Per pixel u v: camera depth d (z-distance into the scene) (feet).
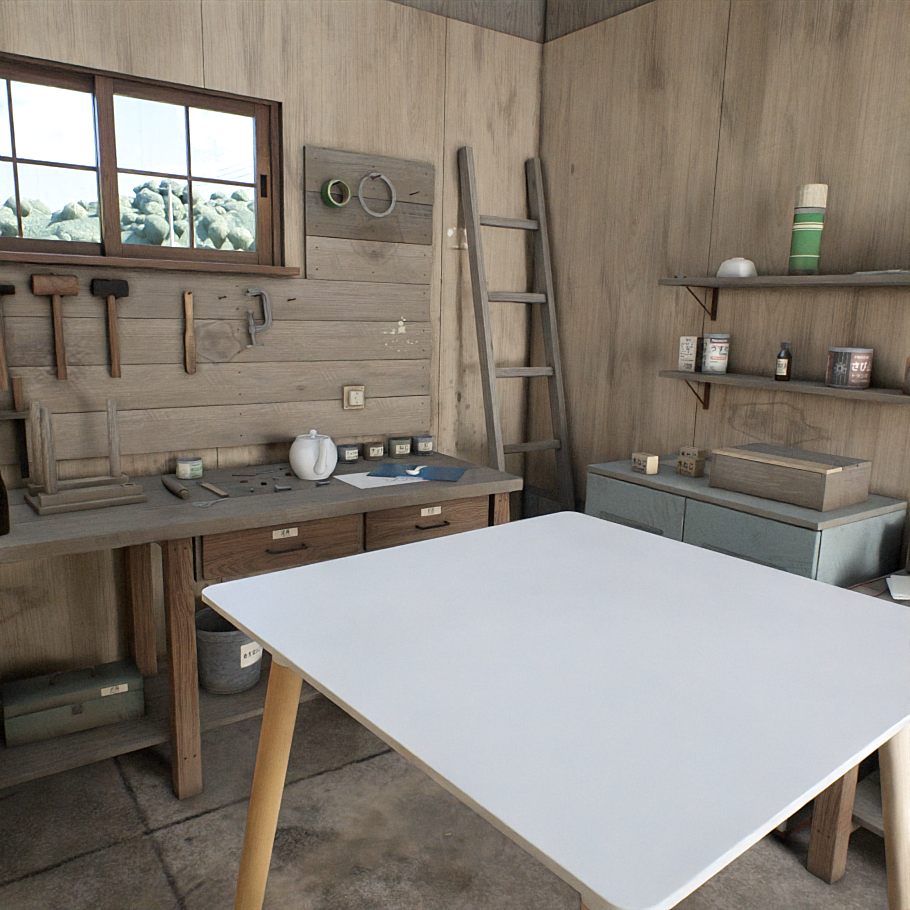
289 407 9.138
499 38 9.998
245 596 4.437
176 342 8.278
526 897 6.153
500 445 9.845
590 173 9.895
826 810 6.333
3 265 7.269
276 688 4.511
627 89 9.283
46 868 6.326
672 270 8.973
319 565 4.997
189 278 8.244
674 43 8.677
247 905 4.818
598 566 5.123
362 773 7.725
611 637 4.011
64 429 7.798
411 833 6.865
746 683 3.549
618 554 5.388
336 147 8.995
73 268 7.655
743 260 7.753
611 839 2.475
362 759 7.961
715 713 3.275
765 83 7.825
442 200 9.932
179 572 6.858
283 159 8.666
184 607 6.938
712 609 4.429
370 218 9.323
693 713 3.270
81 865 6.370
